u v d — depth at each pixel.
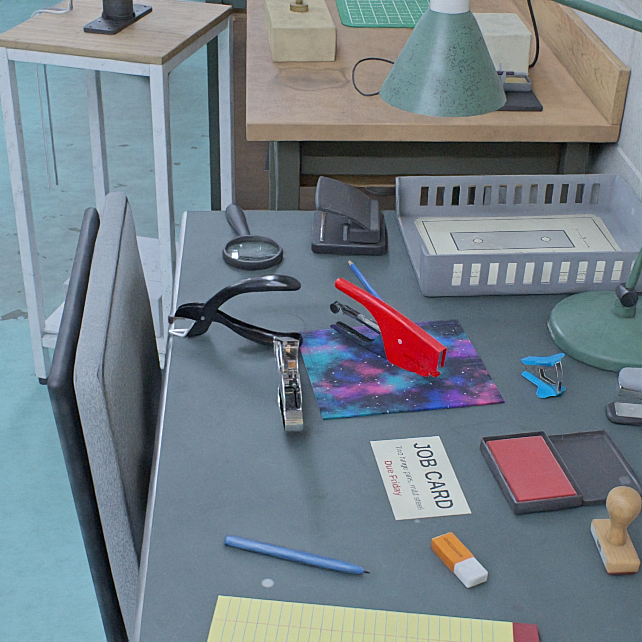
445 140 1.742
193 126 4.031
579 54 1.902
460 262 1.422
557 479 1.106
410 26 2.182
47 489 2.247
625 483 1.121
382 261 1.534
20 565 2.055
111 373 1.060
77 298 1.174
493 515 1.078
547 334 1.376
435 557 1.025
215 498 1.089
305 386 1.263
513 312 1.421
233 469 1.129
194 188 3.555
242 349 1.328
